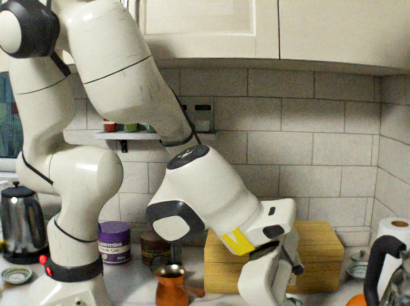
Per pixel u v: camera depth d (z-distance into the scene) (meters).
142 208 1.180
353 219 1.110
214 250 0.843
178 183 0.540
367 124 1.054
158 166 1.150
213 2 0.742
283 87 1.066
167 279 0.774
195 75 1.088
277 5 0.728
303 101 1.066
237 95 1.085
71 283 0.696
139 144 1.144
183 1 0.749
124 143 1.142
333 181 1.097
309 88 1.057
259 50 0.749
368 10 0.702
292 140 1.090
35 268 0.946
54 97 0.595
